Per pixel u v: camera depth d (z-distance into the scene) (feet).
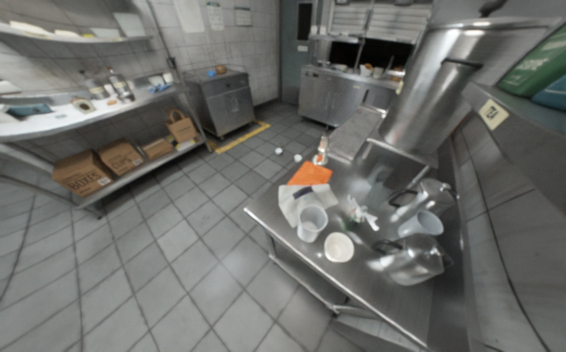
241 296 3.074
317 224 1.366
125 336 2.396
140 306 2.751
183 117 5.403
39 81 3.232
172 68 5.384
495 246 0.838
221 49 6.462
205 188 5.187
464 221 1.134
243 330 2.652
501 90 0.742
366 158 2.179
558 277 0.583
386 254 1.139
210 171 5.795
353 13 5.546
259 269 3.484
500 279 0.724
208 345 2.440
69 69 3.447
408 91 1.426
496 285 0.726
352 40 5.084
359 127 2.717
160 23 4.404
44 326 2.459
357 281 1.087
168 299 2.908
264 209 1.529
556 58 0.547
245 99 6.917
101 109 3.333
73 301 2.692
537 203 0.751
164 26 4.525
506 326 0.622
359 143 2.326
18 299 2.722
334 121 7.482
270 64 9.136
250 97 7.089
